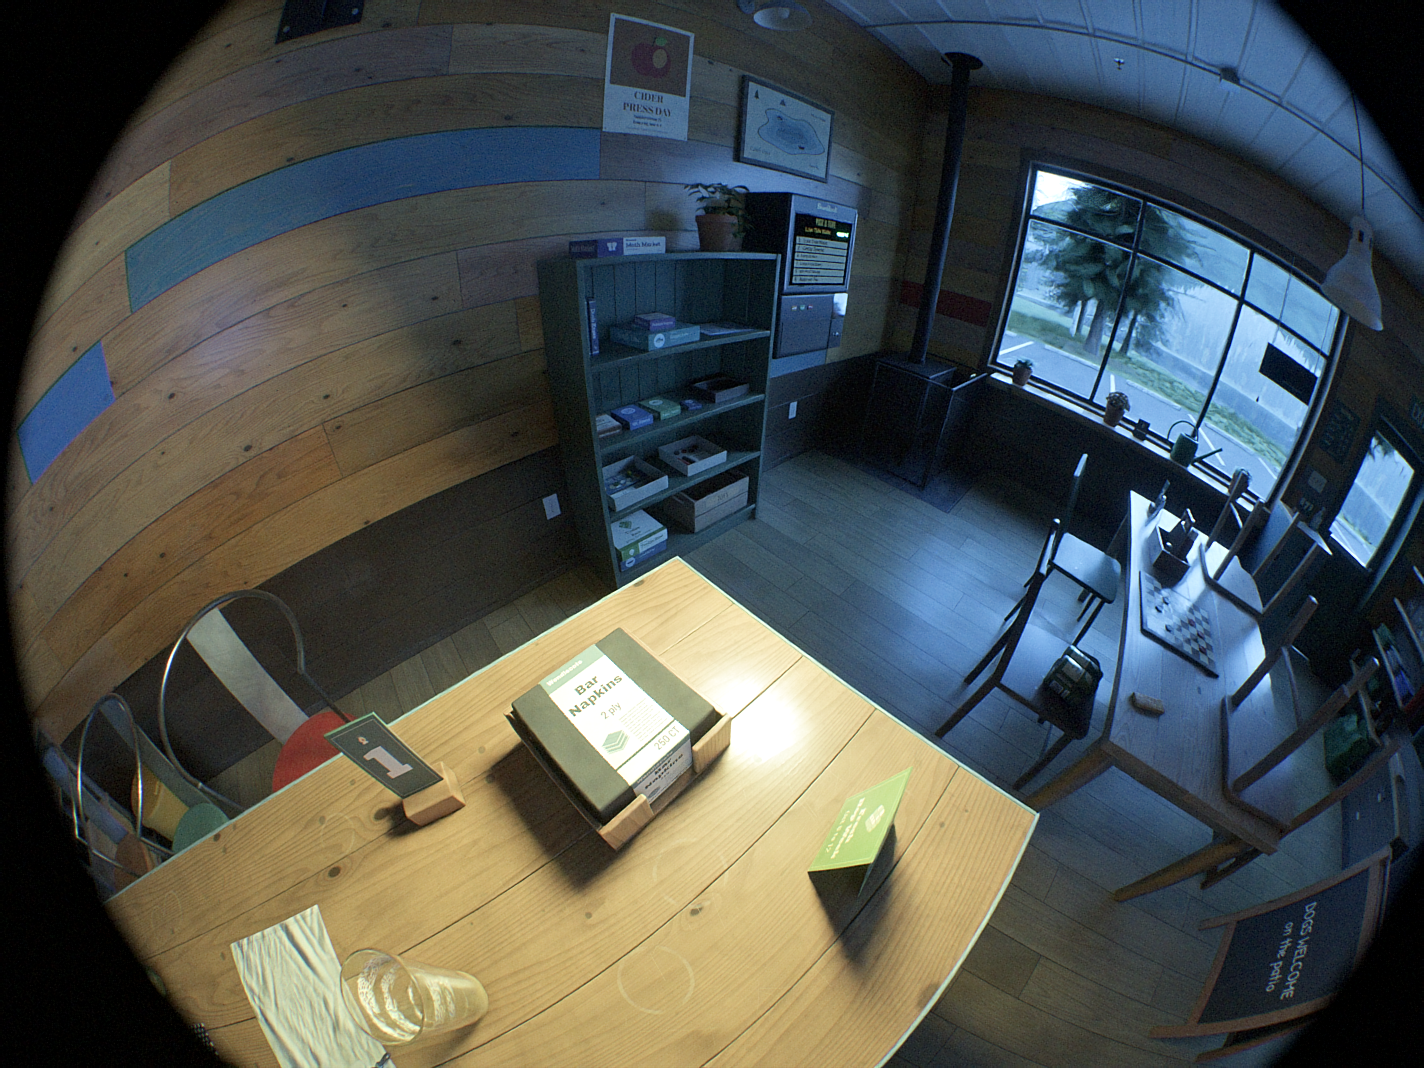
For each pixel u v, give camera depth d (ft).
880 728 1.721
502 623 6.105
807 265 6.412
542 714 1.338
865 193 7.798
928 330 9.490
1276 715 4.374
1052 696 3.934
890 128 7.128
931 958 0.955
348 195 2.284
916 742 1.665
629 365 6.104
